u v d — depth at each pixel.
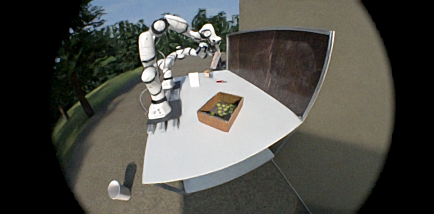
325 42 0.309
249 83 1.333
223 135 0.590
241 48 1.306
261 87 1.144
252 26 0.970
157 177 0.330
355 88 0.201
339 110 0.344
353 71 0.191
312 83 0.521
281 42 0.672
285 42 0.633
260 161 0.997
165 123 0.644
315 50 0.410
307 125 0.645
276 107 0.836
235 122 0.687
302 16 0.379
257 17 0.824
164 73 1.036
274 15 0.615
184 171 0.385
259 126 0.646
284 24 0.576
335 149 0.354
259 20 0.822
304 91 0.609
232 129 0.632
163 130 0.575
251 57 1.163
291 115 0.728
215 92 1.088
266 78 1.020
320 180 0.418
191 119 0.713
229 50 1.675
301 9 0.346
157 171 0.357
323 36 0.301
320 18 0.256
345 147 0.267
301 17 0.392
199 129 0.631
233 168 0.951
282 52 0.707
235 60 1.576
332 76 0.362
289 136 0.799
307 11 0.313
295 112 0.736
